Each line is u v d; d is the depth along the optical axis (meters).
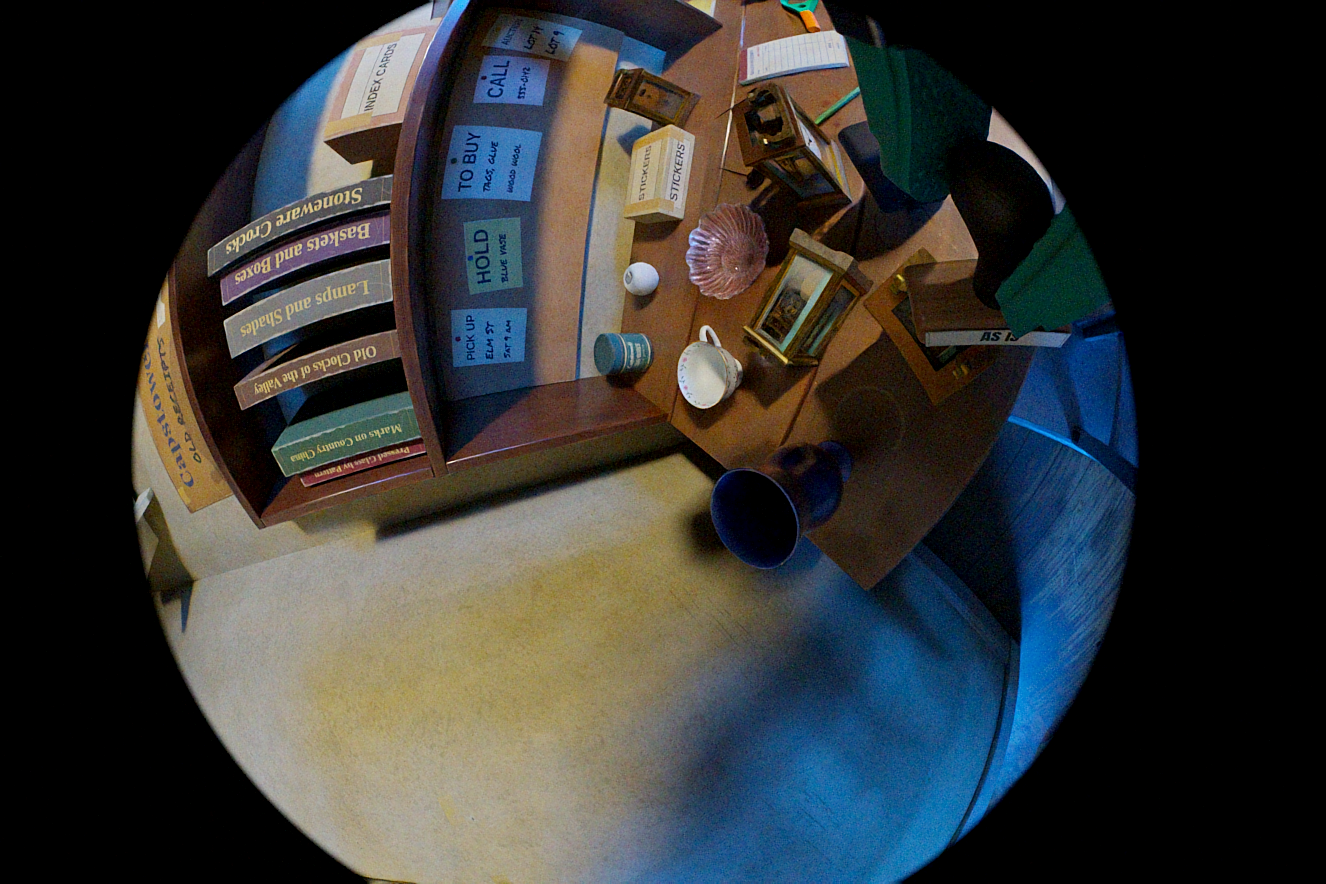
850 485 0.266
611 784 0.228
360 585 0.373
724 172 0.258
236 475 0.125
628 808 0.197
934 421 0.174
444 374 0.414
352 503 0.420
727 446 0.414
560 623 0.431
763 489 0.266
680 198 0.321
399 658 0.302
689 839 0.152
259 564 0.270
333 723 0.152
